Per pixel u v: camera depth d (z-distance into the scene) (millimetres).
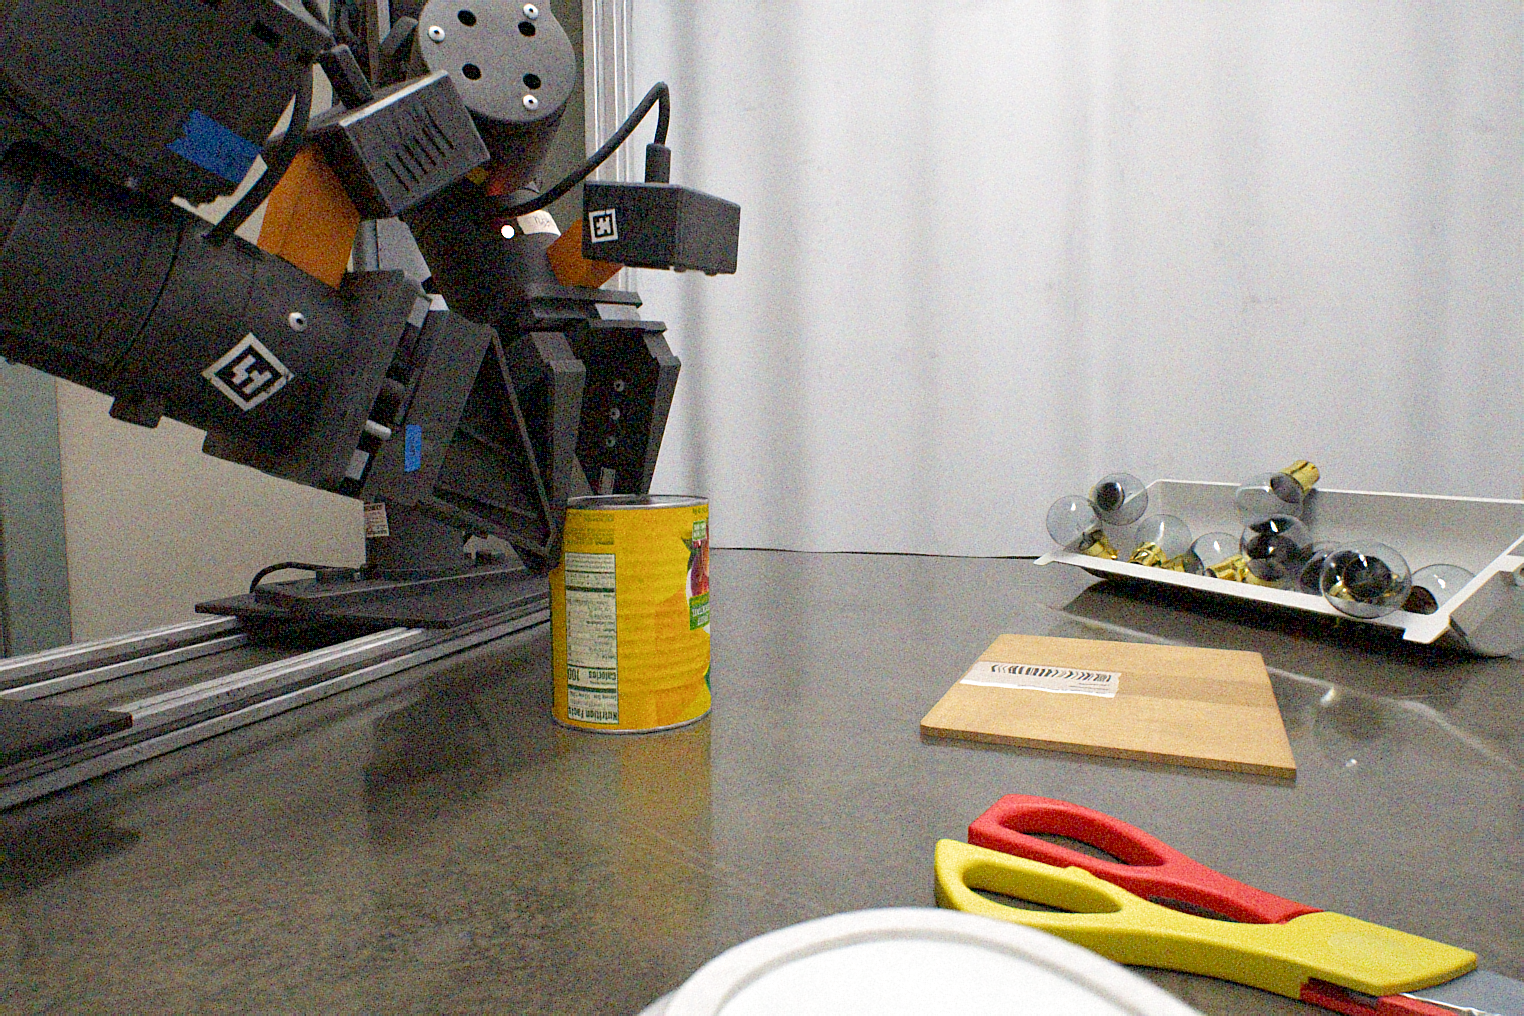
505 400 360
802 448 1075
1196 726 425
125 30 241
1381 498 683
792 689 506
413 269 646
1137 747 398
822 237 1054
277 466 320
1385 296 903
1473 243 887
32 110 246
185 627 577
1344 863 301
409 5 444
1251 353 951
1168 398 967
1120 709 451
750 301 1098
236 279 294
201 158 263
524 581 705
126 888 289
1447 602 550
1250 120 933
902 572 919
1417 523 662
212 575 1077
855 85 1040
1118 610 720
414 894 284
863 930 105
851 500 1074
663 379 490
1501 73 869
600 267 440
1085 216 969
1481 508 621
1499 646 562
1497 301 883
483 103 367
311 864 304
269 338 300
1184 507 857
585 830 329
